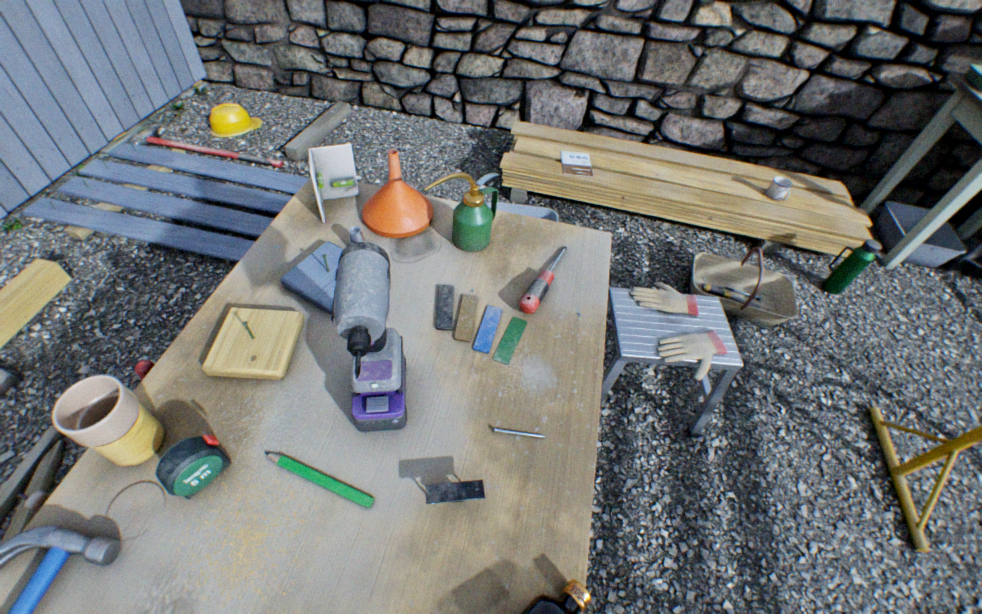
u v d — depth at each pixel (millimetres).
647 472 1438
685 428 1538
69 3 2014
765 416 1590
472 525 569
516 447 639
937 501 1416
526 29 2323
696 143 2523
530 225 956
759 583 1240
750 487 1423
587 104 2589
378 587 518
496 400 686
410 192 902
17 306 1559
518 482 607
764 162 2521
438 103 2733
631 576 1234
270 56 2802
